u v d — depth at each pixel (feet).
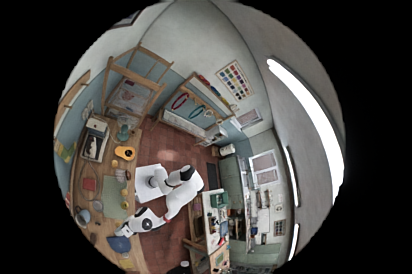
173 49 2.975
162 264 2.882
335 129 0.539
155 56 2.765
